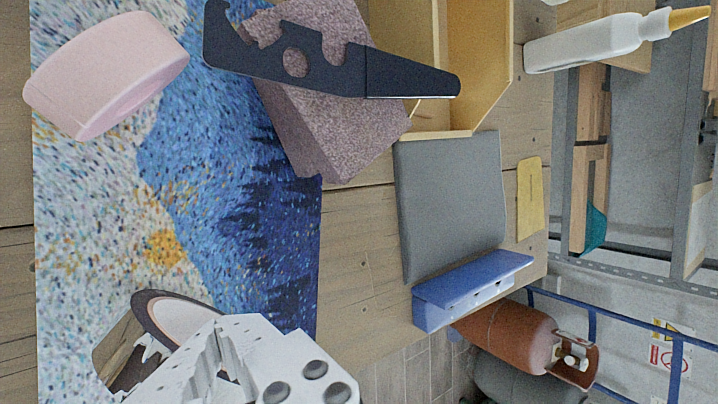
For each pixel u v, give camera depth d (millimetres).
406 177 315
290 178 250
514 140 432
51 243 174
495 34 292
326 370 75
